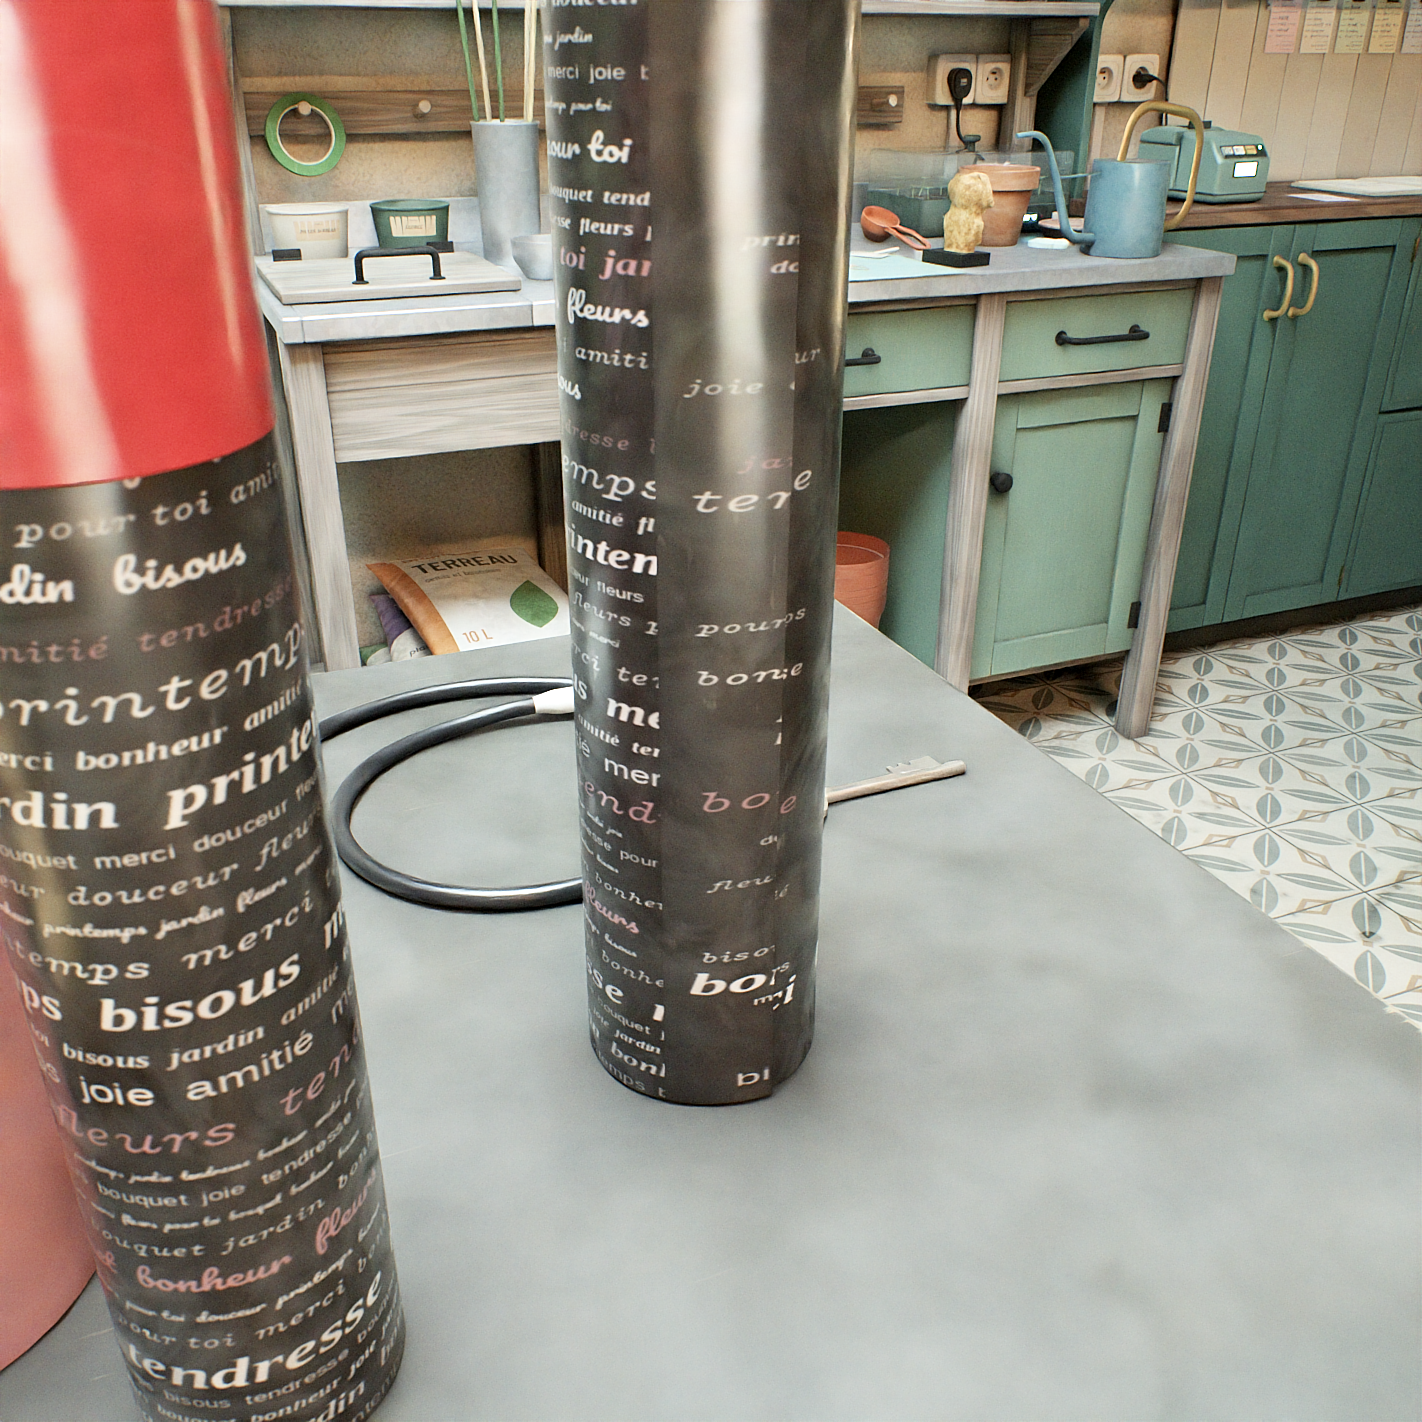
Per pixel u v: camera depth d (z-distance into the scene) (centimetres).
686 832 33.2
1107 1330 30.7
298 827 22.8
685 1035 36.1
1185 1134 36.3
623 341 28.3
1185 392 217.7
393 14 205.6
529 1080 38.2
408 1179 34.8
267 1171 24.4
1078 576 229.6
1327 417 263.9
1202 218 231.4
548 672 63.2
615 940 35.8
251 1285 25.2
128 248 17.5
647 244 27.2
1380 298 256.5
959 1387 29.4
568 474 31.4
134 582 19.1
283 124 202.2
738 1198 34.3
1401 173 291.3
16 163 16.4
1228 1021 40.5
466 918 45.3
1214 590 270.2
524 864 48.3
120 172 17.1
